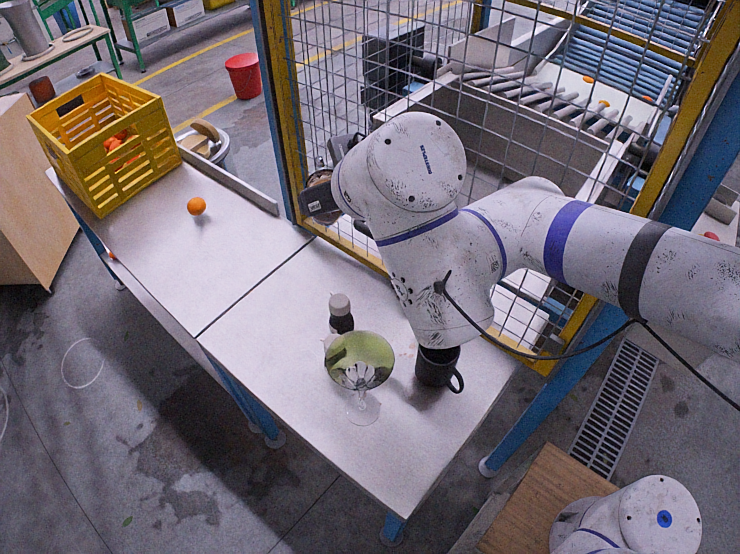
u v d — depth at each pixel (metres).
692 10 2.053
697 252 0.326
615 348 1.739
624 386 1.622
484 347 0.932
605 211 0.422
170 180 1.319
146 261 1.100
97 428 1.522
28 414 1.533
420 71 1.212
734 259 0.300
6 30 3.751
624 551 0.479
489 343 0.938
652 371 1.659
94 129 1.461
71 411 1.560
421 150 0.396
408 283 0.465
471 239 0.466
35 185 1.761
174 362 1.724
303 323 0.976
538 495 0.847
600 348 0.724
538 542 0.782
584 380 1.652
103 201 1.191
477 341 0.942
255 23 0.766
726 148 0.390
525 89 1.265
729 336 0.295
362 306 1.004
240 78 2.937
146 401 1.609
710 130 0.392
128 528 1.286
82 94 1.339
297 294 1.027
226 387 1.301
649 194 0.483
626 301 0.388
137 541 1.260
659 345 0.689
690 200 0.459
